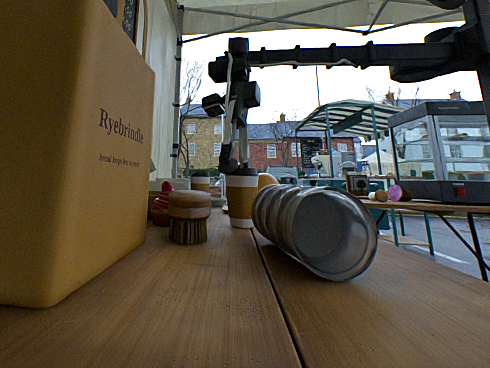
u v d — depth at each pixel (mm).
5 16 236
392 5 2193
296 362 131
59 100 208
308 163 7022
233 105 595
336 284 235
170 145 2094
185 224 377
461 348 147
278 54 732
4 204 197
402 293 219
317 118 6220
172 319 168
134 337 148
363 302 200
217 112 667
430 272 275
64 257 191
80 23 222
